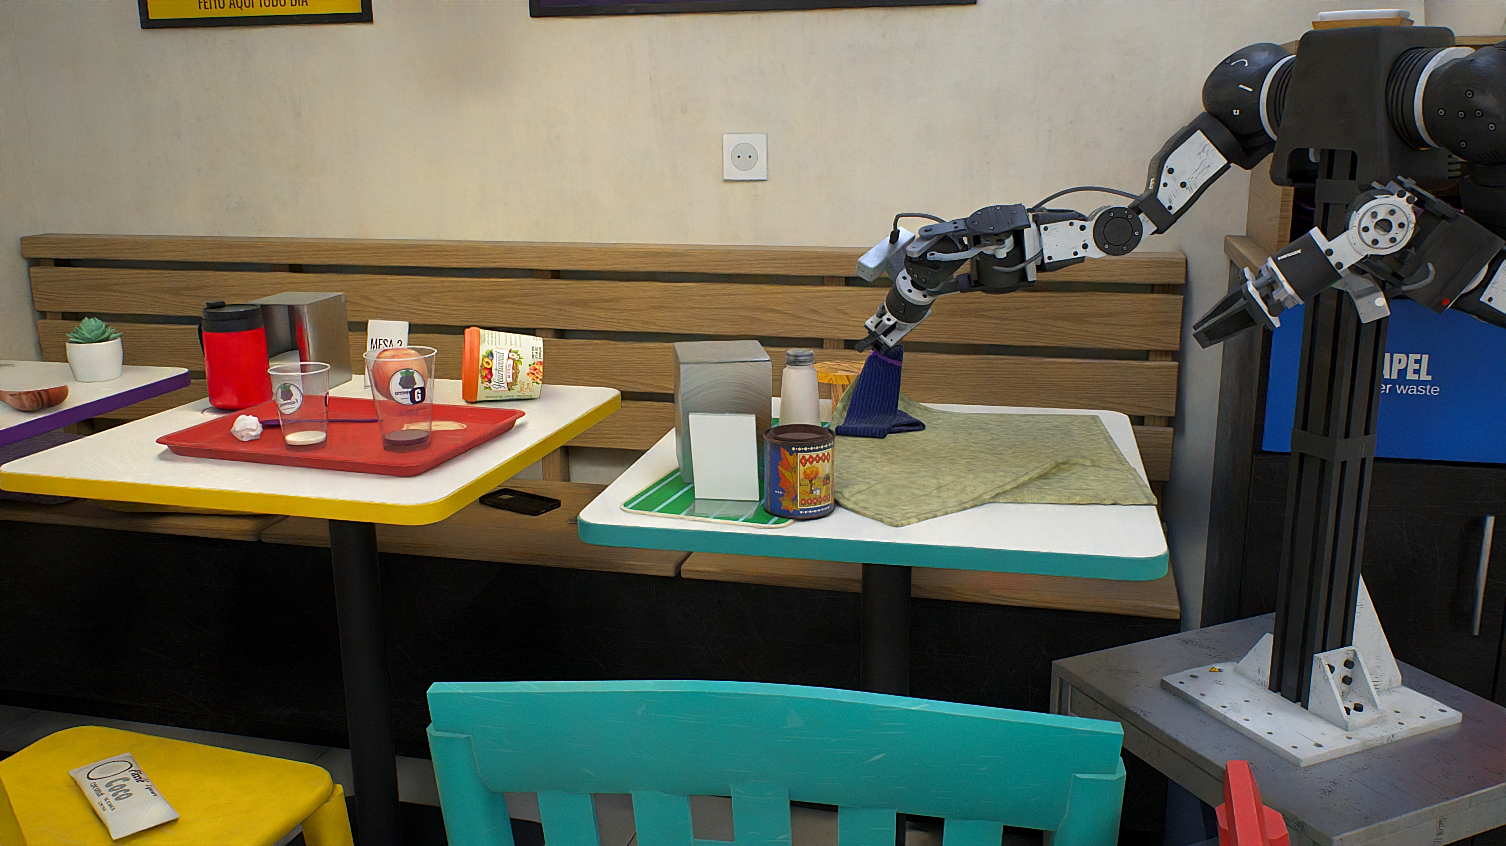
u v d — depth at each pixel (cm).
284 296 199.5
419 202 249.8
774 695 71.1
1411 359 168.3
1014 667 196.3
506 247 237.2
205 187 261.1
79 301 265.8
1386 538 174.2
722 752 72.9
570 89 236.6
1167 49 209.4
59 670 245.5
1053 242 148.6
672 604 208.6
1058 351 225.6
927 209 225.4
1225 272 215.4
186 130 259.1
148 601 236.0
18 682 248.9
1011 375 220.4
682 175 235.2
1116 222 147.1
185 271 257.7
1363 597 145.8
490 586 216.5
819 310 226.3
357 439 168.3
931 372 223.8
